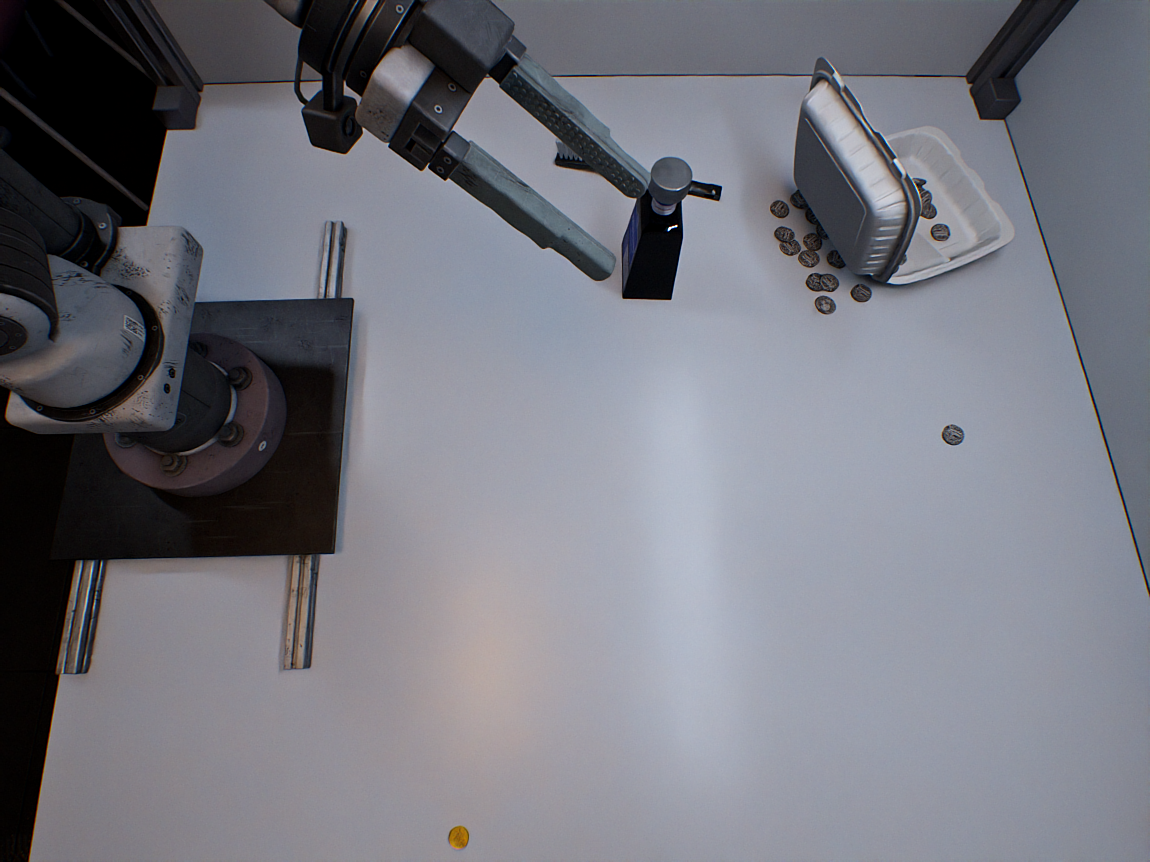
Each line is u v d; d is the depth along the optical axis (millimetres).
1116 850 572
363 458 676
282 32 762
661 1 742
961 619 635
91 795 572
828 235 706
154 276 502
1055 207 758
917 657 624
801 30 784
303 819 570
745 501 669
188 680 605
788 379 713
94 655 610
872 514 667
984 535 662
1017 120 813
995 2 749
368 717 598
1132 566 655
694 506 667
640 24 771
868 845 572
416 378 705
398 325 725
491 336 723
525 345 720
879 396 709
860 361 722
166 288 500
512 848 567
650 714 604
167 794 574
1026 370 722
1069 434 699
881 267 669
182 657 611
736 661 620
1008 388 715
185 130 805
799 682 615
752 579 644
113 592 628
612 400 701
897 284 754
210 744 588
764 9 755
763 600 638
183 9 725
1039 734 603
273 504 632
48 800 570
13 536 1478
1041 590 646
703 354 721
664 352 720
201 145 798
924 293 751
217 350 633
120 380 462
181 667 608
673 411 699
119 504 629
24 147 1826
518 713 602
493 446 683
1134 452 662
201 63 798
